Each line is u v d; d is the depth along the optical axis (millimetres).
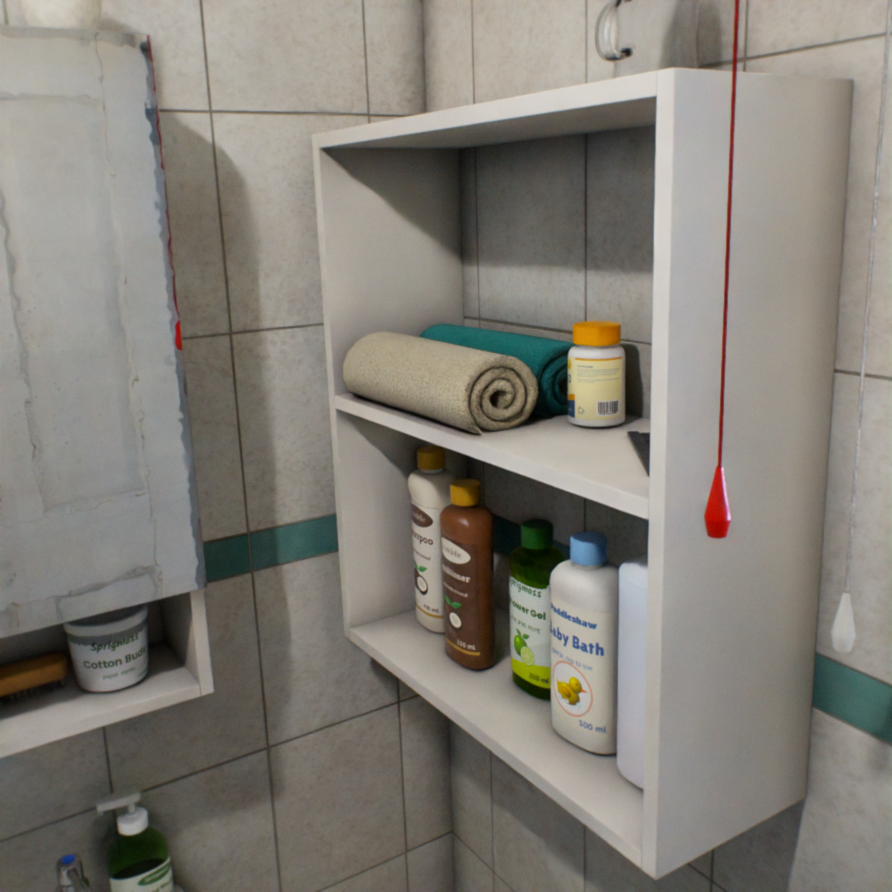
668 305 655
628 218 940
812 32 739
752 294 699
